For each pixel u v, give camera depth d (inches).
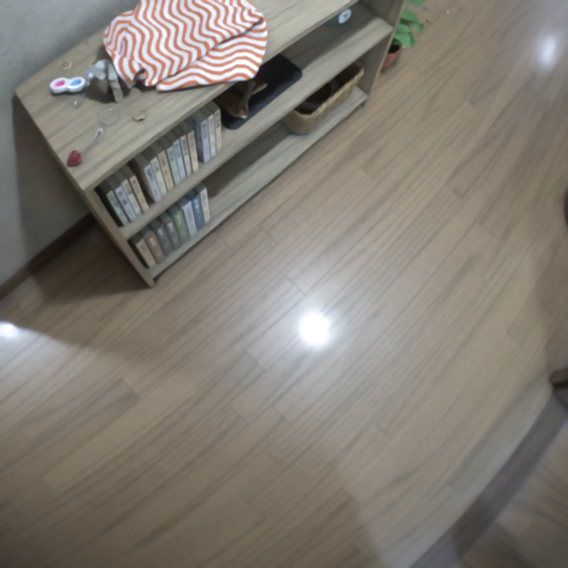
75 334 43.14
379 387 42.57
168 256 45.49
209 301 46.14
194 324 44.87
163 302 45.71
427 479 37.42
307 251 49.37
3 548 28.99
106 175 25.71
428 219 51.90
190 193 40.82
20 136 31.96
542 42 68.96
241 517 35.16
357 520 35.23
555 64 66.68
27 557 29.10
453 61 64.16
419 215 52.08
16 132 31.33
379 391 42.36
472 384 42.64
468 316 46.44
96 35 30.36
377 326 45.74
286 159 51.54
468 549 32.35
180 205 40.10
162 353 43.15
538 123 60.09
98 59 29.32
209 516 34.99
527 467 37.11
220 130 35.21
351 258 49.24
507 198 53.82
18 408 38.30
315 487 37.16
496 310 46.80
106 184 29.37
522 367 43.41
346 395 42.11
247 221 50.60
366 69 53.68
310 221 51.03
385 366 43.68
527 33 69.55
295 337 44.87
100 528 32.86
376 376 43.14
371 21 46.12
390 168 54.81
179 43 29.57
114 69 26.17
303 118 48.98
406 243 50.36
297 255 49.09
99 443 37.80
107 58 29.39
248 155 51.49
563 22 72.88
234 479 37.27
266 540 33.91
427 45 65.22
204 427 39.79
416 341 45.03
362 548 33.45
